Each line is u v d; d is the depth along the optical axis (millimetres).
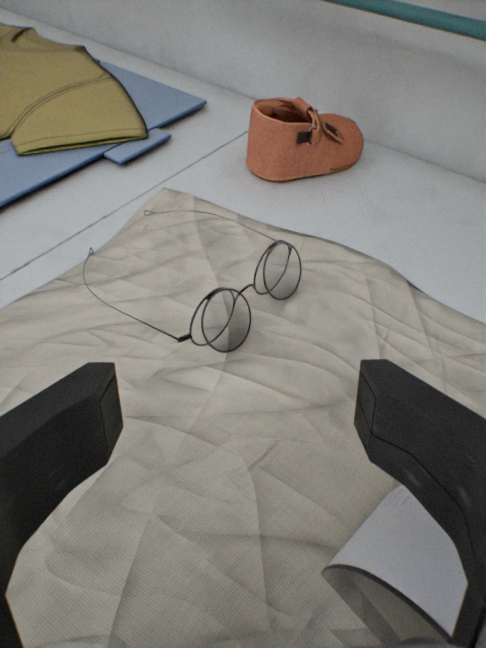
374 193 384
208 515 200
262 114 347
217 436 226
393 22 373
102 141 393
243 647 169
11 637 74
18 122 405
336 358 262
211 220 344
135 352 258
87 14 575
